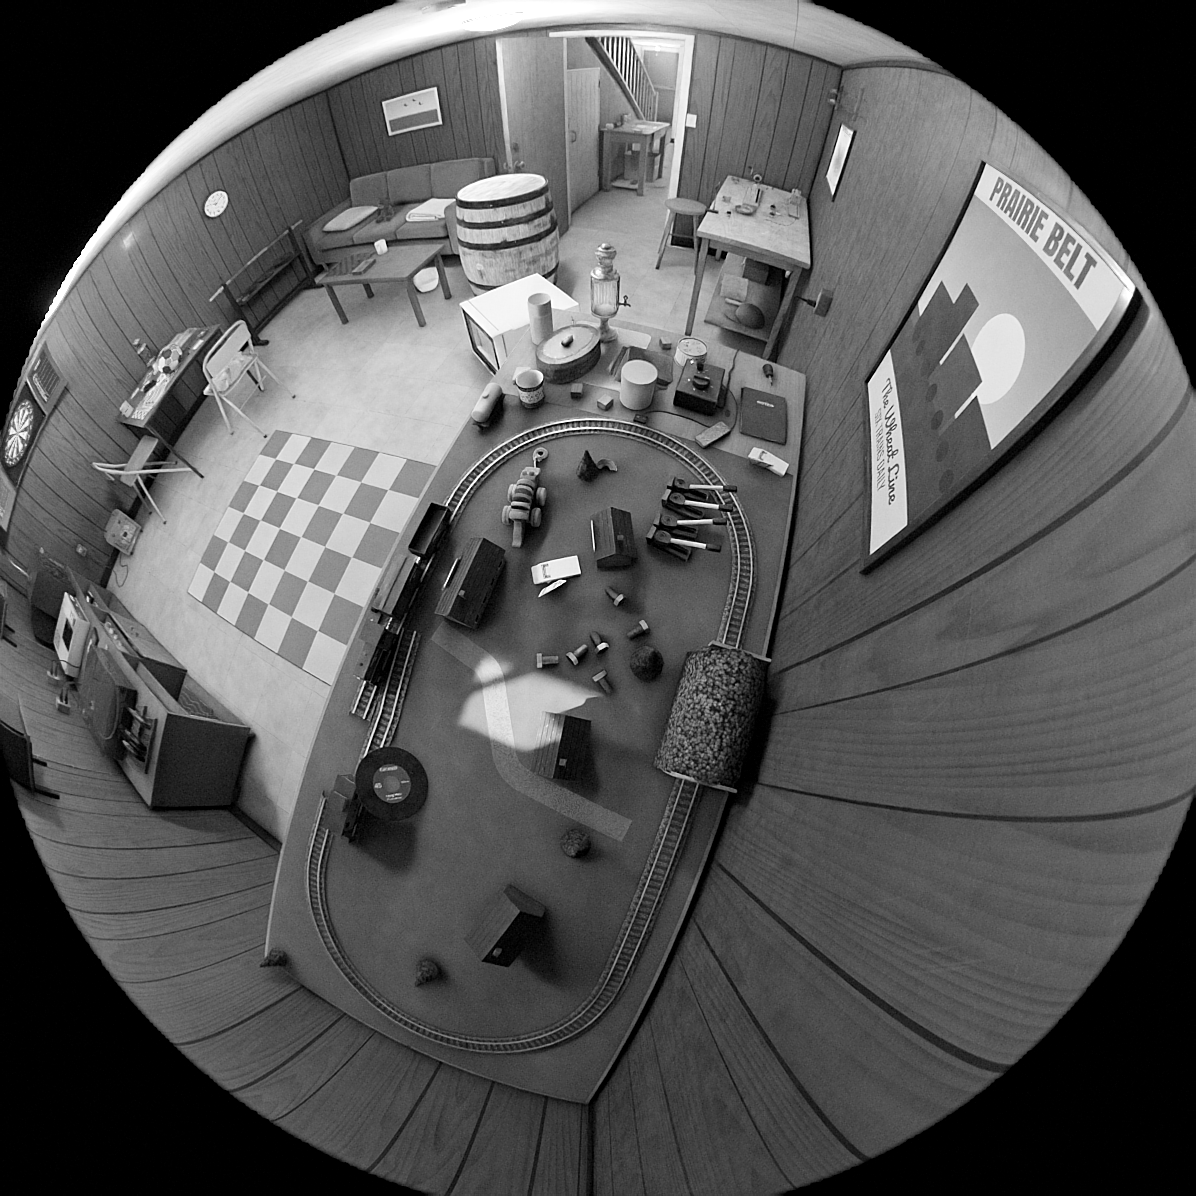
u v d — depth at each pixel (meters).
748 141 1.782
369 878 0.818
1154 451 0.102
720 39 0.935
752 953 0.505
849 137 0.966
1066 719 0.189
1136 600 0.134
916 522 0.497
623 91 2.529
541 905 0.816
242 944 0.673
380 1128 0.257
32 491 0.783
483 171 2.342
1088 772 0.146
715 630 1.042
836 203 1.249
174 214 0.976
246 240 1.914
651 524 1.133
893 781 0.403
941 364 0.474
